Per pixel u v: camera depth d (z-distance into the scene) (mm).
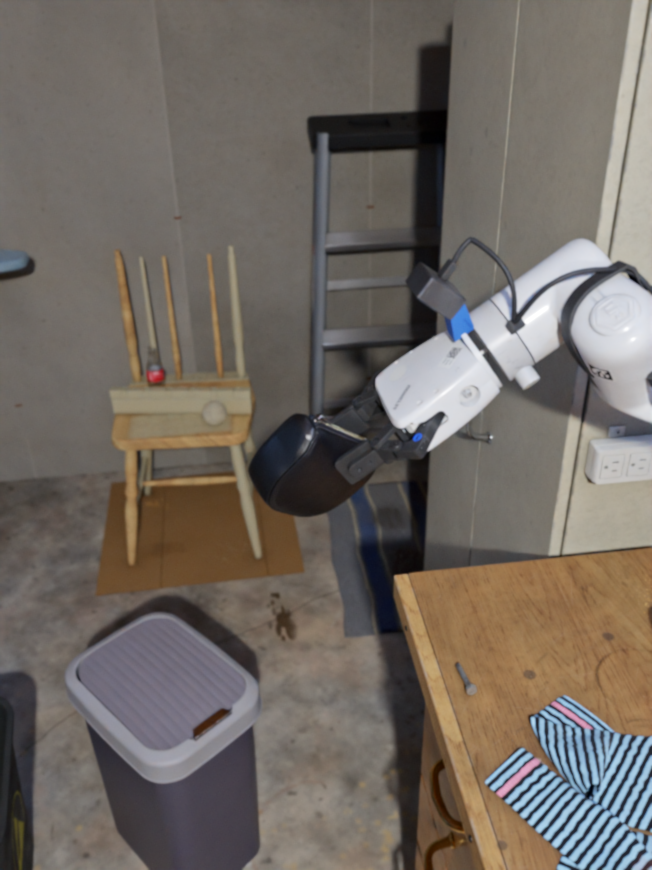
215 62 2312
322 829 1717
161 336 2710
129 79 2306
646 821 743
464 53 1317
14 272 2539
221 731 1380
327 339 2608
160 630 1573
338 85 2385
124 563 2489
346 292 2715
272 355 2797
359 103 2418
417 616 985
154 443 2252
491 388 742
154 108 2353
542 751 814
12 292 2570
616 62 825
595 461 1022
